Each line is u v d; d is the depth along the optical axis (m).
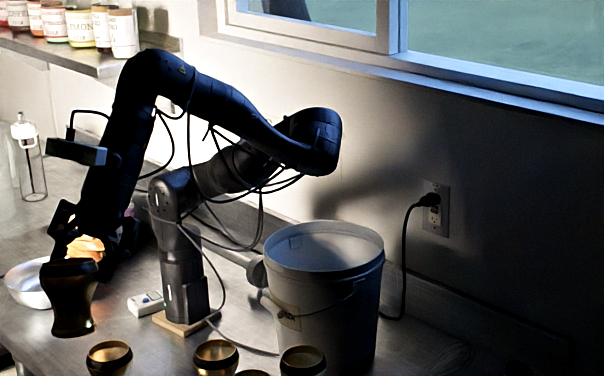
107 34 2.302
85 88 2.851
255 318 1.890
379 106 1.816
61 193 2.644
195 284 1.826
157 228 1.789
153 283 2.062
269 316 1.896
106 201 1.280
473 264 1.730
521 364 1.611
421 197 1.738
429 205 1.728
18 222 2.442
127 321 1.897
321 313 1.586
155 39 2.410
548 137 1.514
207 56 2.257
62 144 1.219
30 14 2.576
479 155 1.644
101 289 2.043
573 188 1.502
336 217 2.023
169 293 1.828
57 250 1.297
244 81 2.161
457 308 1.759
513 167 1.590
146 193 2.378
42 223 2.429
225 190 1.647
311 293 1.571
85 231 1.292
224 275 2.089
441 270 1.803
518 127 1.558
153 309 1.920
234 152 1.596
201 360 1.547
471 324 1.741
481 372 1.666
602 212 1.470
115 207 1.287
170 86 1.321
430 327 1.829
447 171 1.717
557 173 1.520
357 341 1.636
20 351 1.806
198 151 2.414
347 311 1.593
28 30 2.667
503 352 1.694
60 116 3.060
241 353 1.759
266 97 2.109
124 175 1.289
